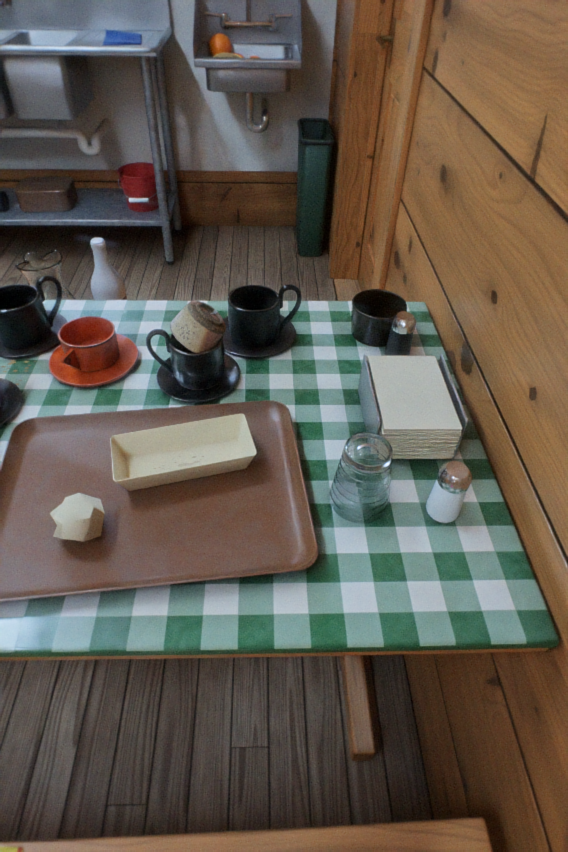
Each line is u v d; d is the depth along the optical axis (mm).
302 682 1275
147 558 660
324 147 2395
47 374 911
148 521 699
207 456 779
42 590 625
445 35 1008
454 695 975
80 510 651
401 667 1305
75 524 645
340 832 707
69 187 2547
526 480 708
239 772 1140
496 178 794
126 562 655
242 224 3007
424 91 1142
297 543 680
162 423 825
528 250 700
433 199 1087
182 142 2690
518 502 731
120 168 2536
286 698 1249
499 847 786
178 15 2329
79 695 1243
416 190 1207
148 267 2659
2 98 2179
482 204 846
